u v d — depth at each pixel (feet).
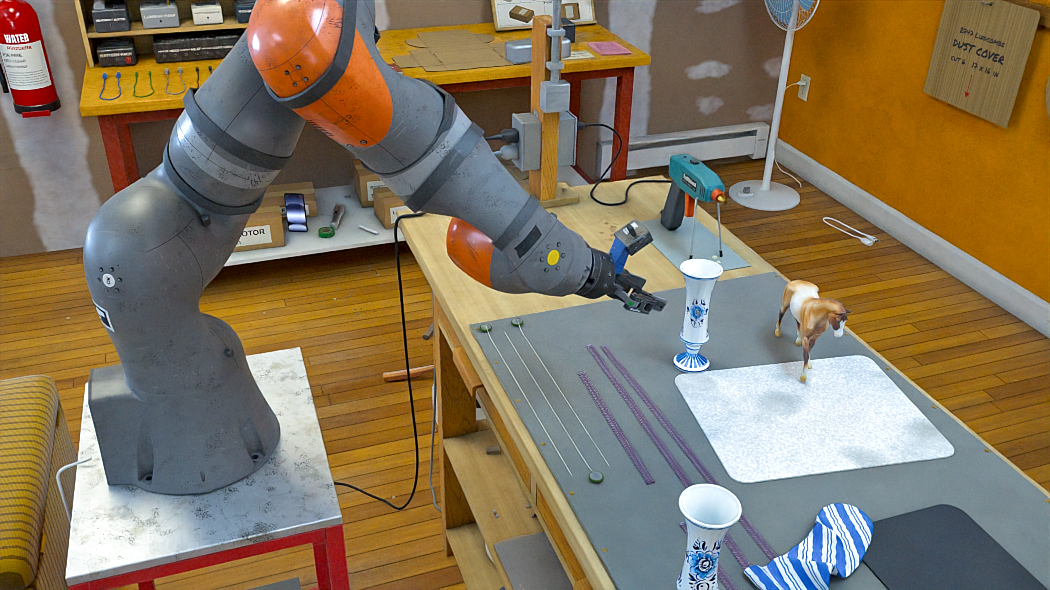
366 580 7.576
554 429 4.698
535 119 6.746
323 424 9.311
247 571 7.642
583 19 12.735
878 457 4.540
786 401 4.921
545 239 3.951
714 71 14.521
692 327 5.037
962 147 11.732
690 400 4.914
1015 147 10.972
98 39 11.018
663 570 3.900
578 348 5.341
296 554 7.809
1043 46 10.407
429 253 6.363
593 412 4.824
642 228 4.514
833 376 5.126
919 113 12.337
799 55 14.562
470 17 12.779
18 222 12.072
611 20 13.513
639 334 5.480
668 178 14.849
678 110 14.643
